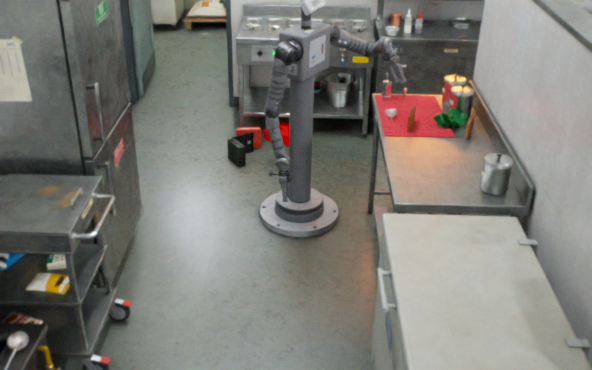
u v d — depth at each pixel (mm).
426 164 3374
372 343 3258
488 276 2564
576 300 2509
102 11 3350
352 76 5684
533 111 3039
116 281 3893
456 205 3031
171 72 6991
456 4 5685
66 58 3033
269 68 6018
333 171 5112
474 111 3716
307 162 4291
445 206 3035
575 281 2523
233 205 4655
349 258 4120
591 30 2543
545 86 2894
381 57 5334
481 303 2422
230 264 4051
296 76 3898
